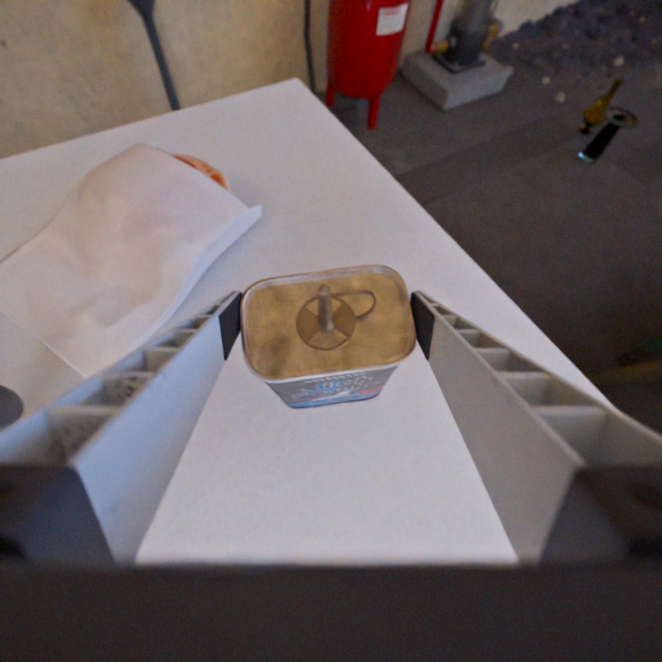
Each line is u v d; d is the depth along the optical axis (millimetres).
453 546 254
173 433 91
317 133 456
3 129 1290
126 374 85
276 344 153
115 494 66
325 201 402
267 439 280
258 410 290
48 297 316
